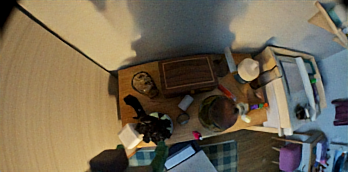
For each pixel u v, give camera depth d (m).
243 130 1.383
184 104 0.498
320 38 0.269
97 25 0.241
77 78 0.307
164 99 0.544
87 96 0.365
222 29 0.386
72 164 0.225
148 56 0.532
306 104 0.476
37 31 0.098
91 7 0.168
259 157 1.344
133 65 0.585
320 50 0.392
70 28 0.193
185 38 0.437
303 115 0.450
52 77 0.190
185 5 0.256
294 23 0.255
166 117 0.442
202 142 1.367
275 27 0.323
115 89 0.622
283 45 0.462
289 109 0.442
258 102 0.522
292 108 0.484
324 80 0.582
